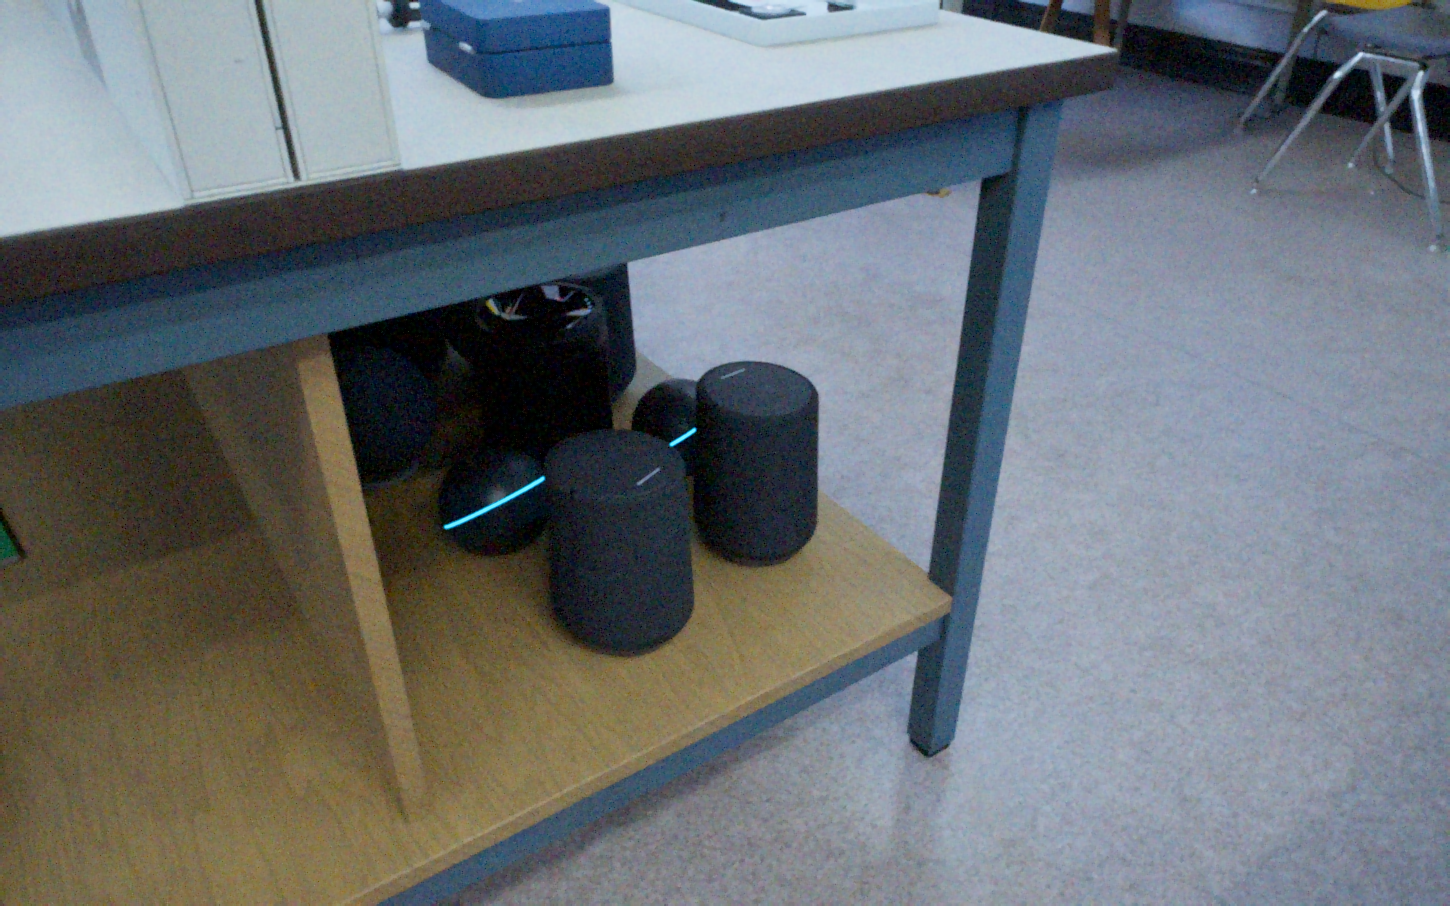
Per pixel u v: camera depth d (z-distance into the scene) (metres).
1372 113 3.484
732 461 1.002
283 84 0.471
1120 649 1.329
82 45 0.679
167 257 0.476
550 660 0.961
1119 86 3.900
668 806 1.115
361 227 0.520
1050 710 1.239
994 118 0.783
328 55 0.477
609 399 1.213
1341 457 1.723
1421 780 1.157
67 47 0.742
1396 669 1.304
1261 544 1.520
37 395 0.496
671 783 1.141
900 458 1.704
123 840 0.792
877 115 0.679
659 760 0.898
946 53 0.767
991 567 1.467
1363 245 2.544
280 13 0.458
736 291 2.261
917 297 2.247
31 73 0.675
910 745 1.191
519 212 0.596
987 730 1.211
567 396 1.147
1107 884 1.042
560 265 0.626
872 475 1.660
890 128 0.690
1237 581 1.447
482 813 0.817
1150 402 1.872
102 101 0.619
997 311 0.878
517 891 1.027
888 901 1.023
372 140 0.504
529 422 1.154
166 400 1.354
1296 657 1.320
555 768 0.856
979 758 1.176
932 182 0.775
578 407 1.162
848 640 0.989
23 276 0.447
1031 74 0.744
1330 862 1.066
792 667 0.958
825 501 1.182
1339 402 1.881
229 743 0.873
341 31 0.475
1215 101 3.728
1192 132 3.380
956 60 0.748
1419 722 1.230
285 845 0.790
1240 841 1.086
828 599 1.039
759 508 1.019
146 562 1.074
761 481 1.004
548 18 0.630
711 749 0.934
